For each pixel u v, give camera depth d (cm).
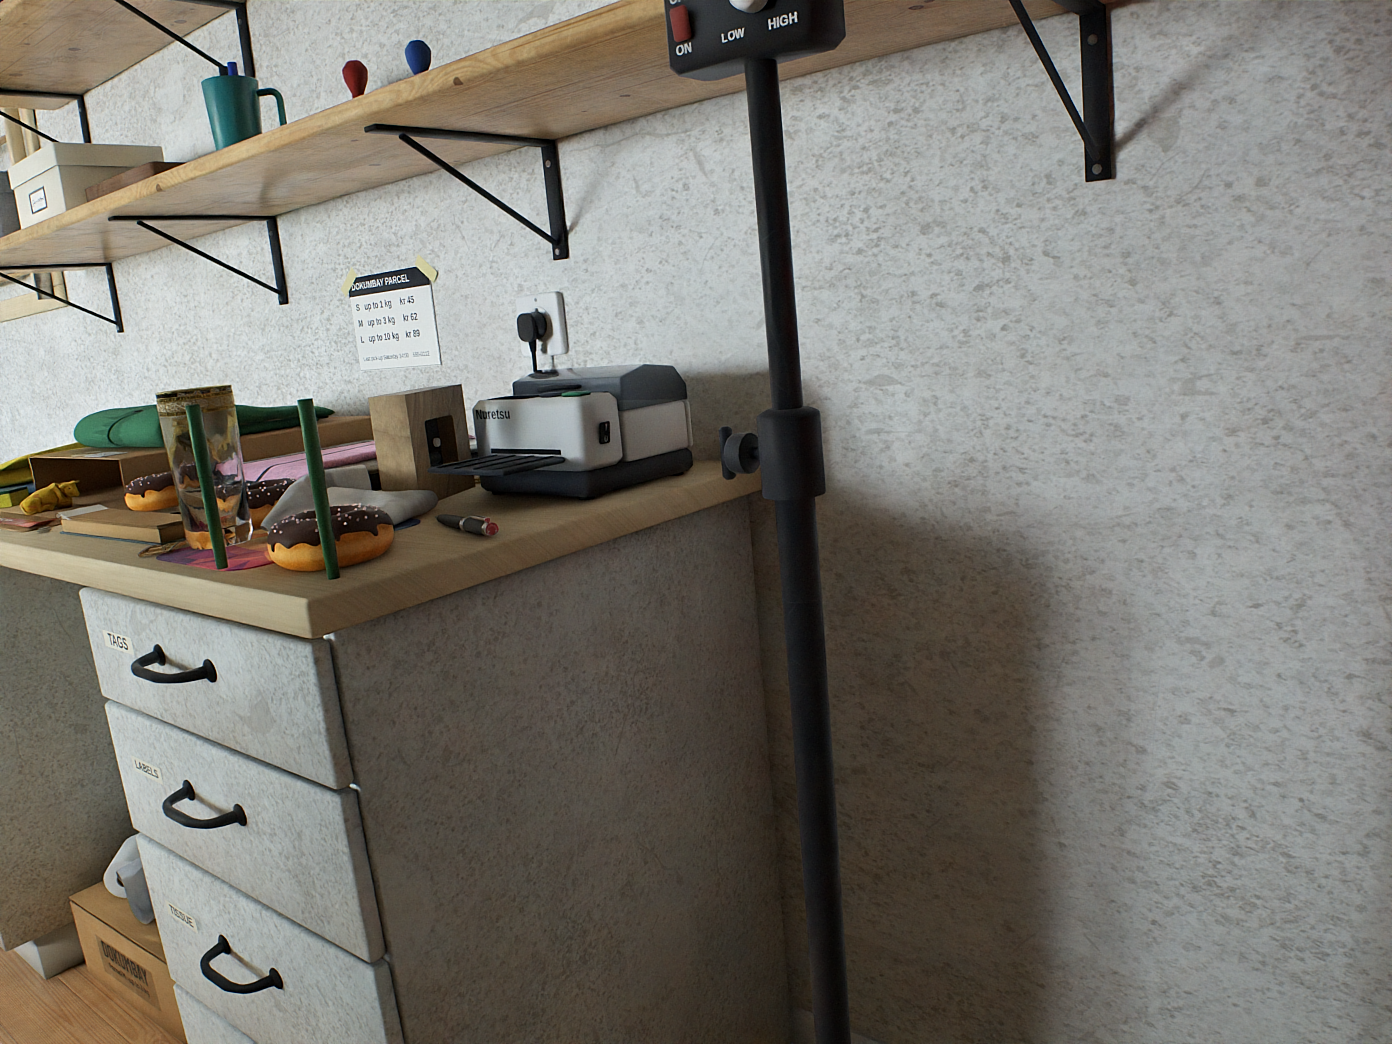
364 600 76.5
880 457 109.4
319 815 80.8
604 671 100.9
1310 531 85.3
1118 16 85.7
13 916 171.7
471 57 92.4
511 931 92.7
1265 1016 96.2
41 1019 166.0
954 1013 119.1
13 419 268.1
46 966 177.2
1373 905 88.1
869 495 111.3
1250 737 91.9
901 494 108.8
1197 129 83.9
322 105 155.7
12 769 170.9
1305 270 81.3
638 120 119.4
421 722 83.7
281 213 168.6
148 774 102.2
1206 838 96.3
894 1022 125.0
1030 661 103.8
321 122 108.2
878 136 101.6
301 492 101.8
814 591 63.1
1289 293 82.4
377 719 80.3
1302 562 86.2
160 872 106.7
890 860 120.1
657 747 108.0
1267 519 87.2
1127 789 100.2
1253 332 84.7
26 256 184.2
